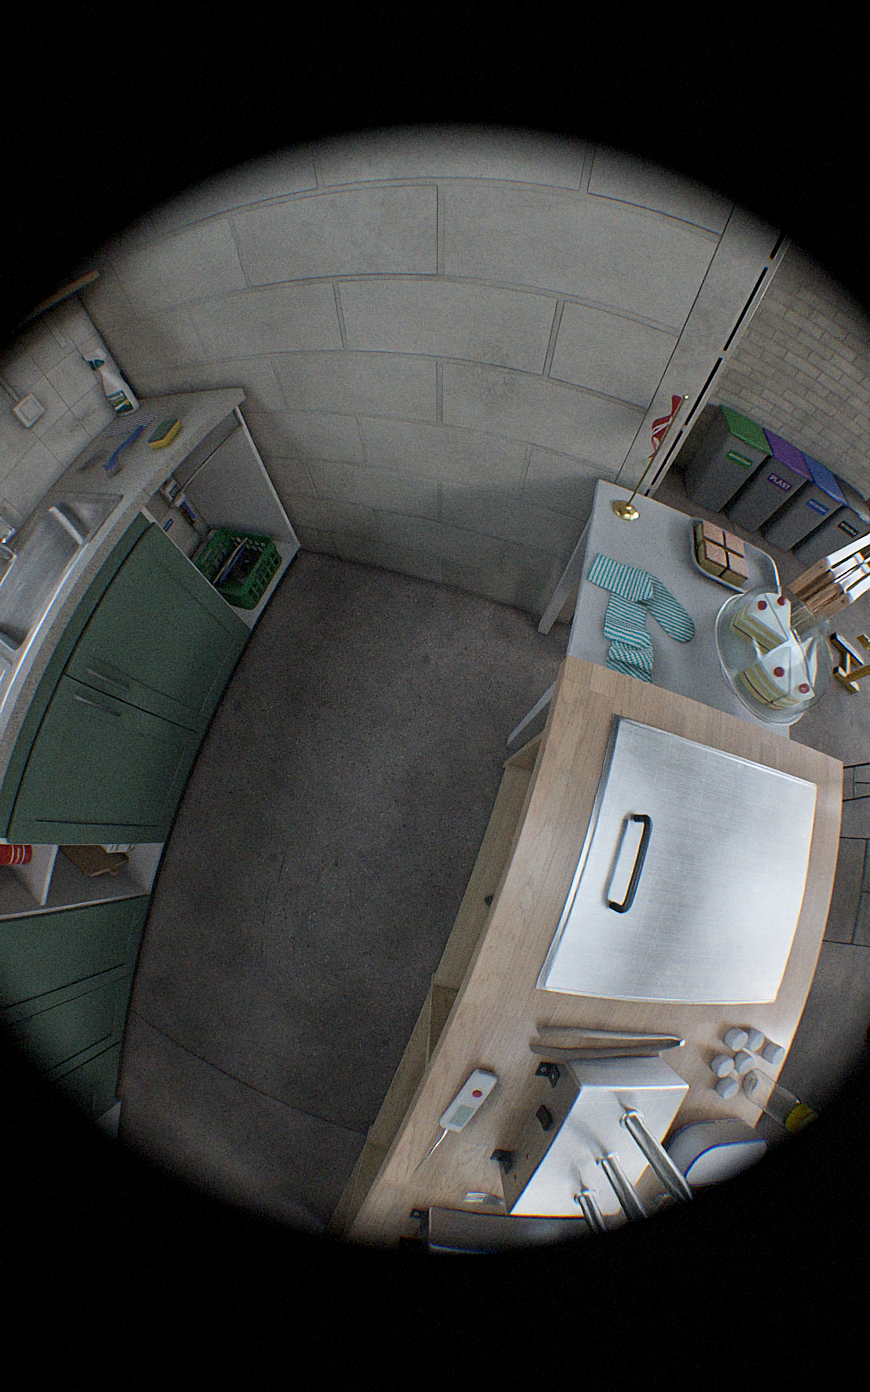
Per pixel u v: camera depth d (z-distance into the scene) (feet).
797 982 1.136
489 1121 0.993
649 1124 0.766
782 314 2.767
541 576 4.376
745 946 1.222
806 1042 2.858
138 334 1.998
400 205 1.108
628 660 2.069
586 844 1.435
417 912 3.912
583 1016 1.184
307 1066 3.108
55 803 2.056
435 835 4.219
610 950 1.263
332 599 5.202
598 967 1.239
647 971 1.220
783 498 4.954
